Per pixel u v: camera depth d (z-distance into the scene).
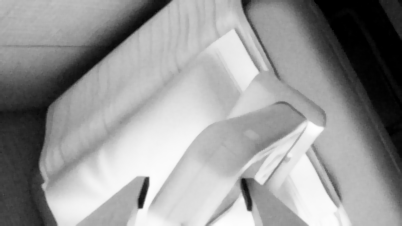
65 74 1.086
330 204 0.641
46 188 0.894
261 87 0.325
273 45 0.678
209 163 0.200
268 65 0.681
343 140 0.638
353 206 0.637
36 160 1.120
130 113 0.816
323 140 0.652
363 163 0.627
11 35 0.824
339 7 1.423
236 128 0.212
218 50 0.706
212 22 0.738
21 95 1.075
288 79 0.671
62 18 0.855
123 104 0.825
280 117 0.275
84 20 0.901
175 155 0.689
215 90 0.689
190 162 0.203
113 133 0.778
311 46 0.653
